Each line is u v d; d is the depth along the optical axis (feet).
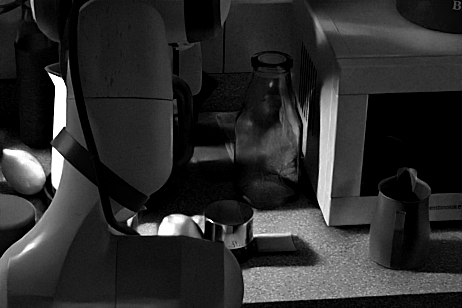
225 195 5.827
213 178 5.971
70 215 3.736
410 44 5.356
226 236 5.175
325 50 5.386
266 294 5.056
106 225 3.790
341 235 5.514
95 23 3.774
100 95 3.734
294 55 6.178
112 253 3.770
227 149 6.250
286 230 5.541
